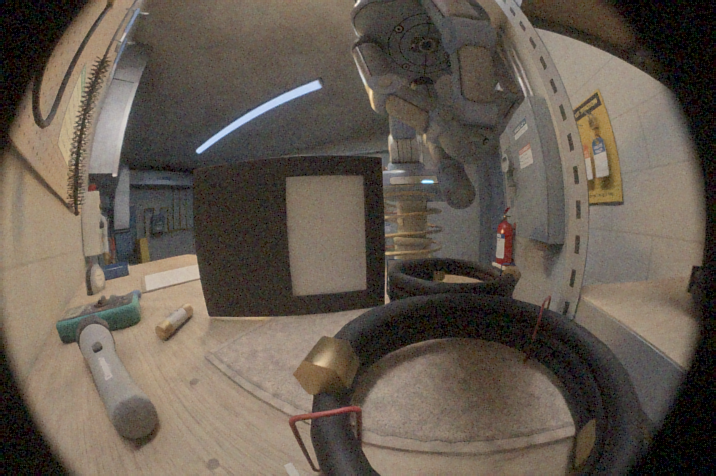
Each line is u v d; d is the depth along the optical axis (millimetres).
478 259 2419
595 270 354
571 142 95
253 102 1607
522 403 67
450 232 2649
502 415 66
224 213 202
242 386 110
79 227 261
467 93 51
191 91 1054
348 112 2132
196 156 2620
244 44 764
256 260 218
